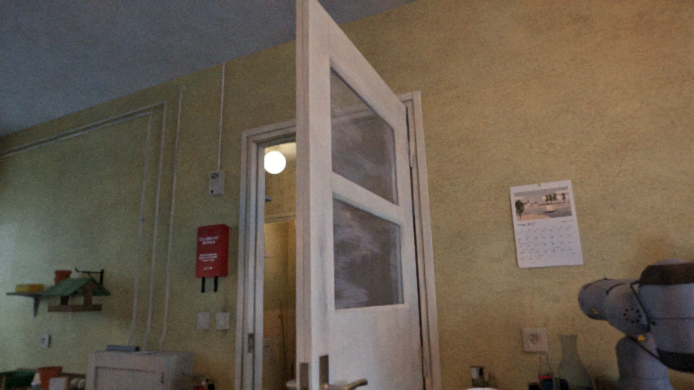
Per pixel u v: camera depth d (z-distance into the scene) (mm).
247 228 2111
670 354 799
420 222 1739
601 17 1592
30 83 2561
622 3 1569
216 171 2230
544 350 1450
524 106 1651
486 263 1597
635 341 1070
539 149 1596
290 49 2224
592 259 1450
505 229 1592
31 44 2174
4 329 2836
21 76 2477
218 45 2253
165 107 2520
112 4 1907
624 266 1405
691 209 1355
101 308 2363
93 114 2870
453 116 1768
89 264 2578
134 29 2092
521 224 1568
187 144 2413
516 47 1711
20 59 2304
